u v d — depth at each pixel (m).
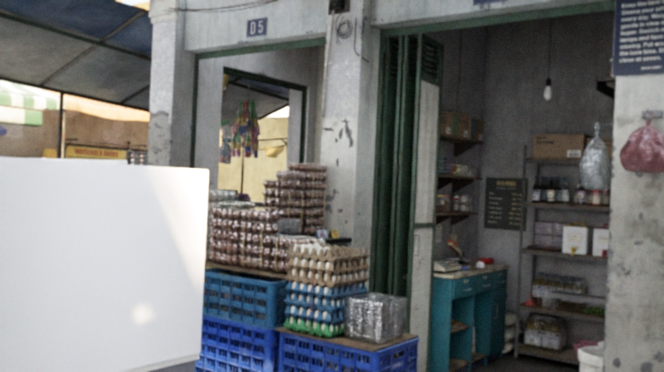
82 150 10.921
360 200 4.794
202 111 6.285
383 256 4.977
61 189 2.237
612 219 3.657
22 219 2.132
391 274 4.854
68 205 2.259
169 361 2.643
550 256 5.836
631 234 3.596
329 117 4.885
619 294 3.625
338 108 4.836
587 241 5.659
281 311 3.393
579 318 5.670
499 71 6.592
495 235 6.574
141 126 11.916
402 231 4.876
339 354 3.088
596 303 5.426
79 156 10.881
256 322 3.393
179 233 2.652
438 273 5.184
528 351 5.939
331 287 3.136
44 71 6.851
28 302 2.158
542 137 5.949
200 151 6.284
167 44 6.051
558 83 6.230
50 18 5.923
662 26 3.521
